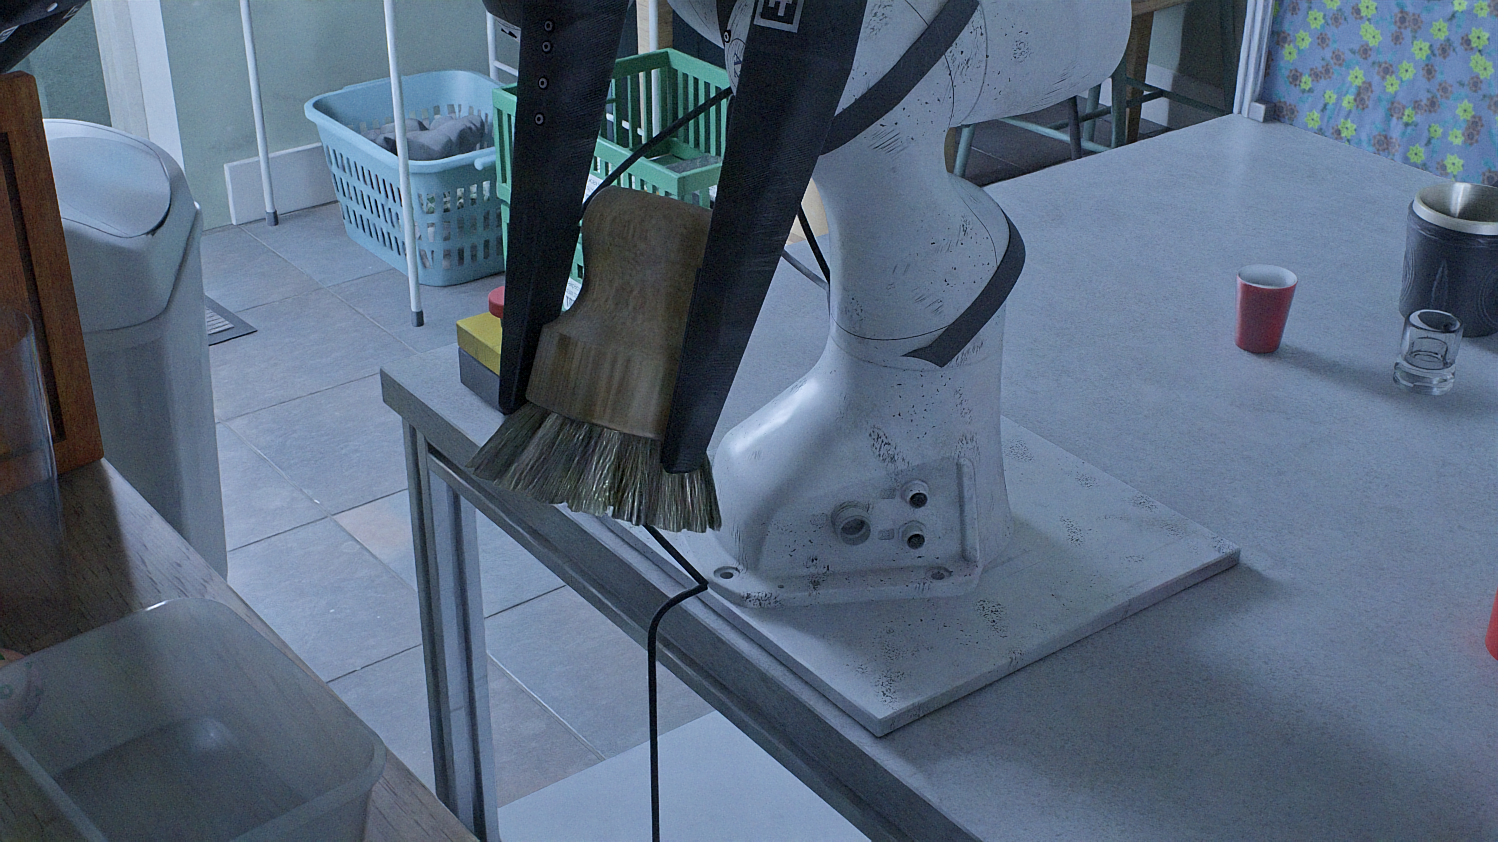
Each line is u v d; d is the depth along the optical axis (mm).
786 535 1171
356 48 3588
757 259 452
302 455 2790
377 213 3353
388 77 3558
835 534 1176
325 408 2920
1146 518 1264
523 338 488
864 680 1102
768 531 1168
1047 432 1396
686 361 458
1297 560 1245
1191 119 4011
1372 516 1295
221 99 3456
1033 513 1269
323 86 3575
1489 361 1504
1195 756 1064
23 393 923
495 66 3729
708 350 455
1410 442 1387
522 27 481
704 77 3163
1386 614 1190
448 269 3298
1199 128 1981
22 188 886
